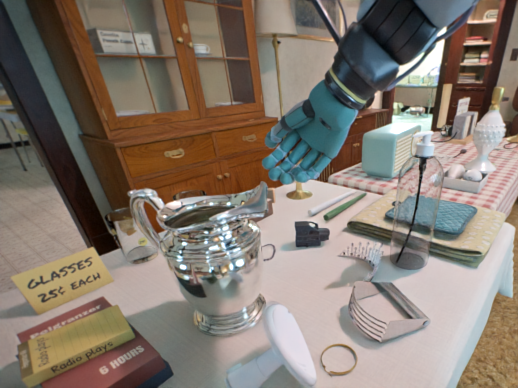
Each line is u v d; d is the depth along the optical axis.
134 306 0.536
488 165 1.216
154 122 1.672
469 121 1.672
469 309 0.524
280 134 0.445
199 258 0.385
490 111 1.140
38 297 0.517
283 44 2.622
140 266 0.646
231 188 2.107
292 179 0.448
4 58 1.388
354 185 1.134
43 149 1.599
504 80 3.379
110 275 0.594
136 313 0.520
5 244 2.254
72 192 1.738
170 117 1.731
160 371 0.392
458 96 5.061
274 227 0.802
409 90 8.640
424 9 0.288
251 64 2.044
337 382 0.402
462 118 1.624
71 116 1.649
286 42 2.641
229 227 0.399
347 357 0.437
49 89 1.549
